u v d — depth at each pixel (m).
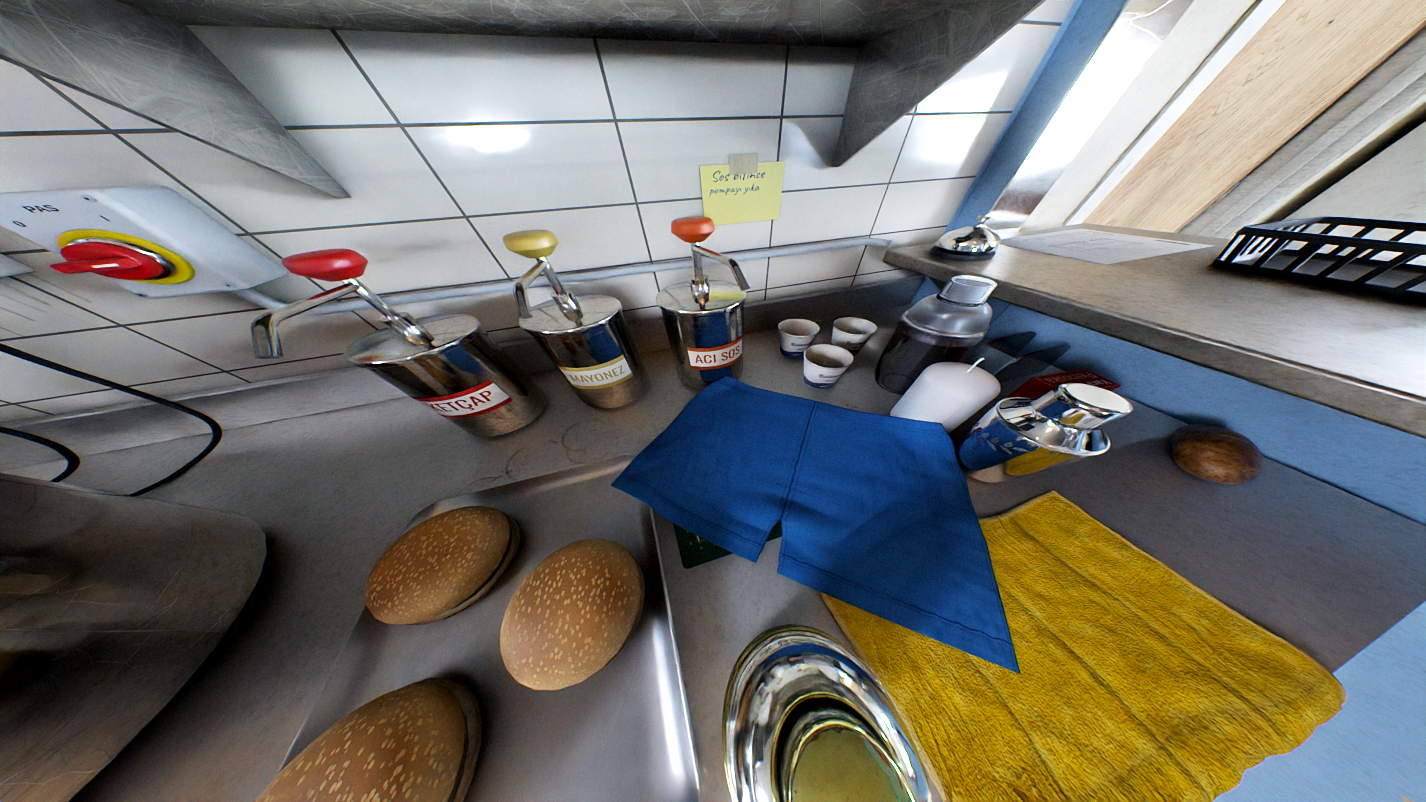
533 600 0.204
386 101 0.262
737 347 0.409
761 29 0.267
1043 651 0.210
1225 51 0.452
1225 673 0.196
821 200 0.450
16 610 0.162
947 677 0.201
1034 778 0.167
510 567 0.268
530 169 0.325
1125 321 0.280
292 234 0.310
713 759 0.179
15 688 0.156
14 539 0.174
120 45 0.175
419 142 0.286
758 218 0.442
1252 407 0.338
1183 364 0.373
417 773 0.151
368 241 0.332
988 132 0.445
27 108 0.217
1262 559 0.251
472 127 0.288
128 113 0.230
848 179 0.437
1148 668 0.199
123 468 0.387
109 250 0.236
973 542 0.267
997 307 0.544
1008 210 0.514
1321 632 0.213
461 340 0.304
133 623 0.192
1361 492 0.297
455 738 0.167
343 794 0.143
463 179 0.315
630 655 0.216
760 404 0.432
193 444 0.418
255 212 0.290
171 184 0.262
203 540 0.242
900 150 0.427
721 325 0.357
